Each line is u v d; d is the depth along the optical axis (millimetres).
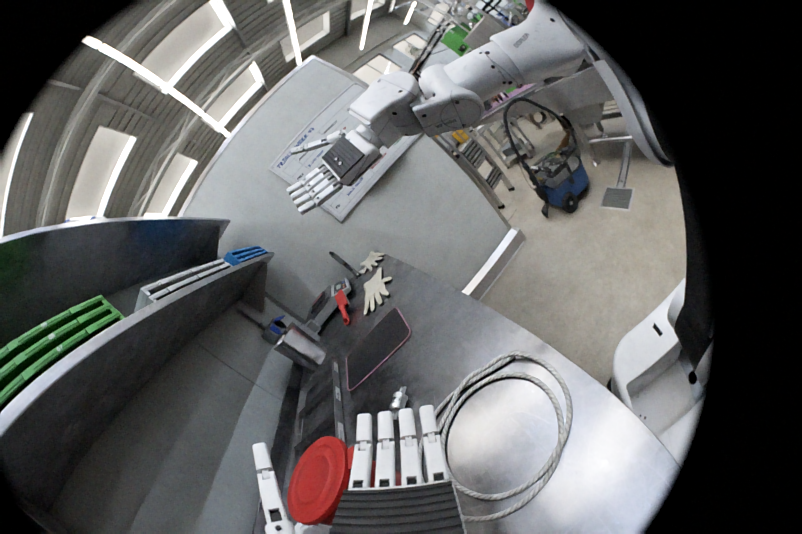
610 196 660
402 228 1457
